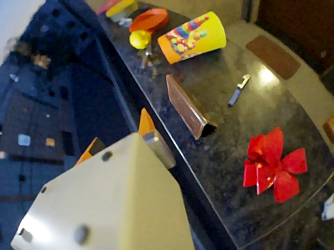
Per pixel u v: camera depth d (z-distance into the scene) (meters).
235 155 0.185
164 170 0.066
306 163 0.128
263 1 0.779
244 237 0.141
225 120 0.204
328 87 0.598
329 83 0.569
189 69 0.255
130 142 0.052
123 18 0.404
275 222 0.127
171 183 0.065
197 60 0.253
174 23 0.314
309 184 0.117
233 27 1.201
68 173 0.062
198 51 0.225
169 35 0.213
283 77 0.868
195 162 0.207
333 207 0.071
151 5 0.404
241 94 0.202
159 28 0.326
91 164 0.055
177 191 0.068
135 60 0.327
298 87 0.790
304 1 0.426
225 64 0.226
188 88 0.245
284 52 0.889
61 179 0.061
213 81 0.228
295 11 0.574
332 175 0.097
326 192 0.095
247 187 0.165
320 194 0.101
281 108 0.167
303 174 0.127
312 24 0.506
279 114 0.167
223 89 0.217
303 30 0.641
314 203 0.102
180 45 0.213
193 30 0.193
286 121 0.159
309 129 0.136
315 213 0.096
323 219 0.082
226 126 0.201
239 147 0.185
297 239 0.096
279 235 0.115
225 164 0.188
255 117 0.184
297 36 0.755
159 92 0.268
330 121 0.535
